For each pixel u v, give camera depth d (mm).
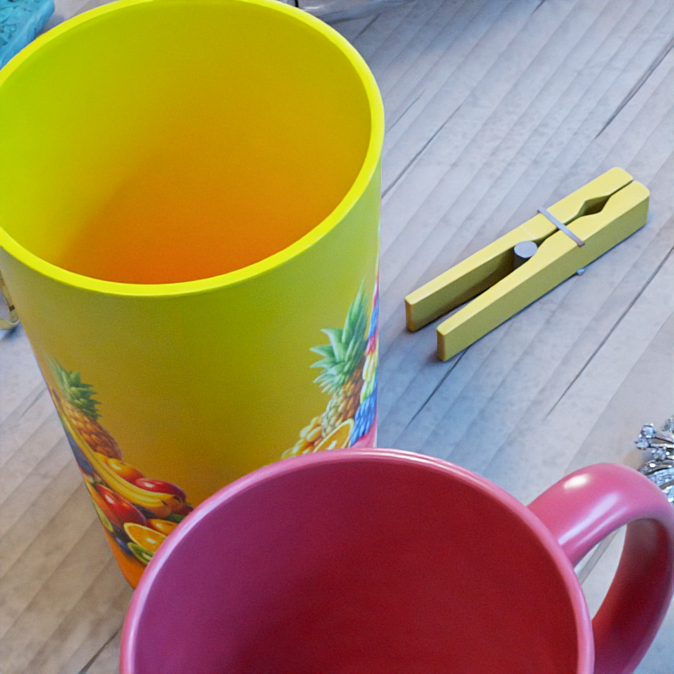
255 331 355
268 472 349
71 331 358
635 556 396
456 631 388
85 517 466
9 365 497
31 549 461
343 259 359
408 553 372
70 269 419
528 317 495
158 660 348
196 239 438
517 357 487
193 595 356
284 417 380
